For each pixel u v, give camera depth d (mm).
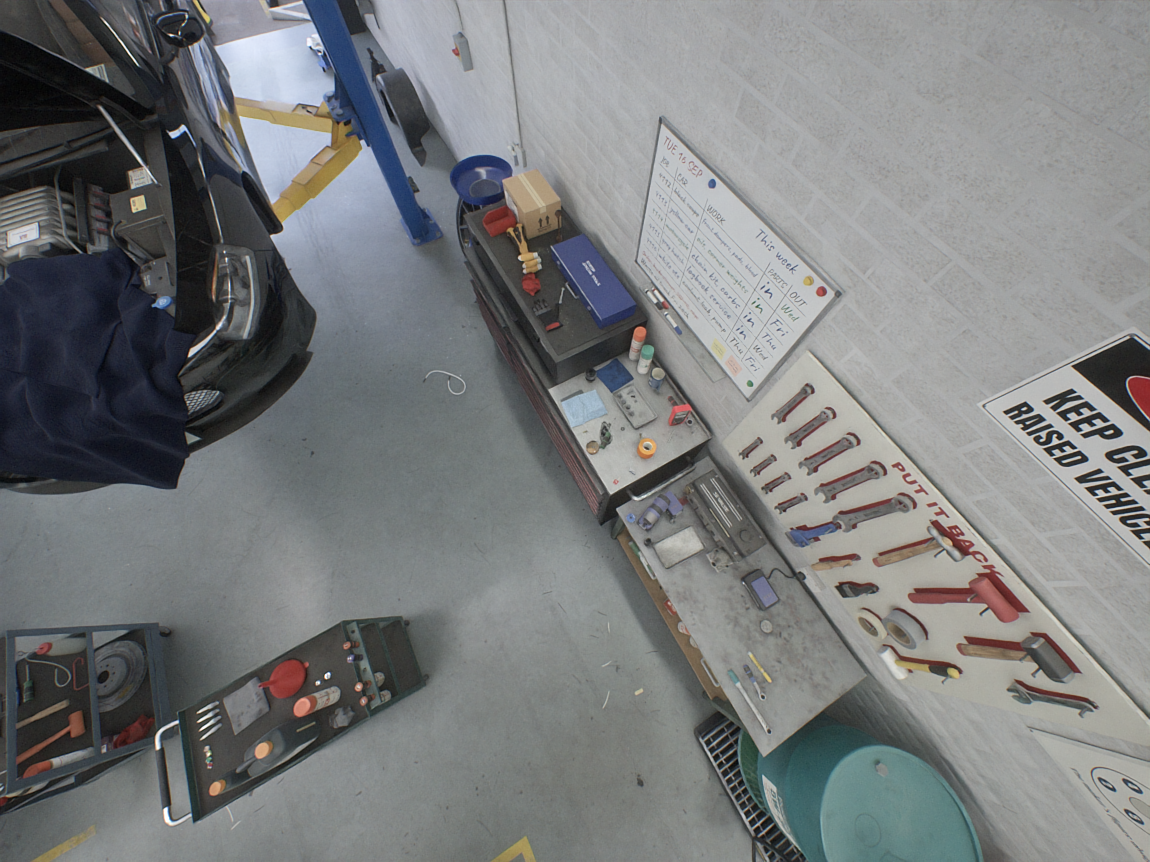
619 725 2521
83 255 1848
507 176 2787
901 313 1028
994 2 669
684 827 2331
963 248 854
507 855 2277
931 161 835
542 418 2763
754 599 1959
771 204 1218
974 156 775
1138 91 590
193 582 2829
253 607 2769
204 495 3073
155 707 2381
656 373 2256
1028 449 912
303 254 4040
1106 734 1017
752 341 1548
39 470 1743
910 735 1826
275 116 3293
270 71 5292
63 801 2356
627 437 2142
